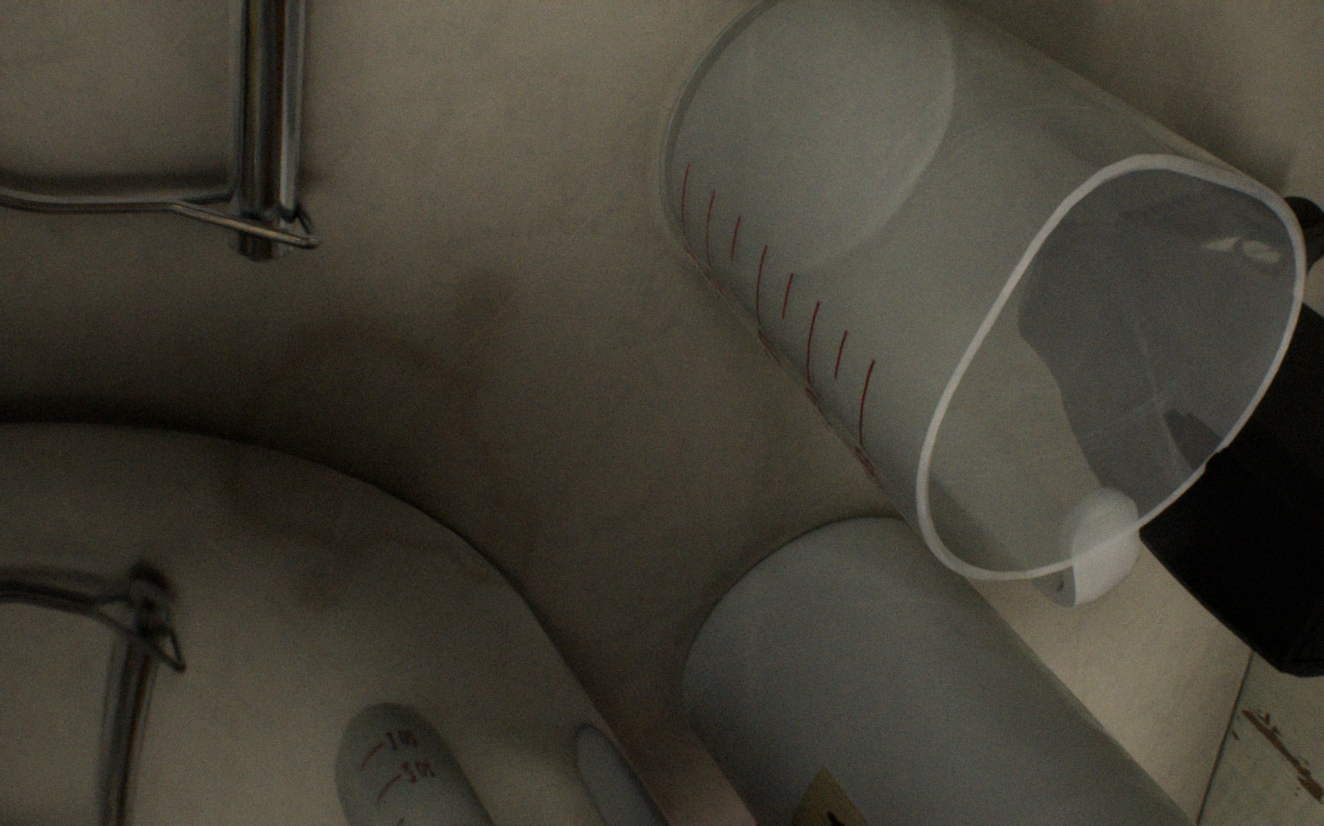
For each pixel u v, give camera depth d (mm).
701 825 426
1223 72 352
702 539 357
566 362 306
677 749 400
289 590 239
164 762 200
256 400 276
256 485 260
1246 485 265
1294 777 529
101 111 233
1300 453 267
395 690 232
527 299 293
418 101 258
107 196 236
